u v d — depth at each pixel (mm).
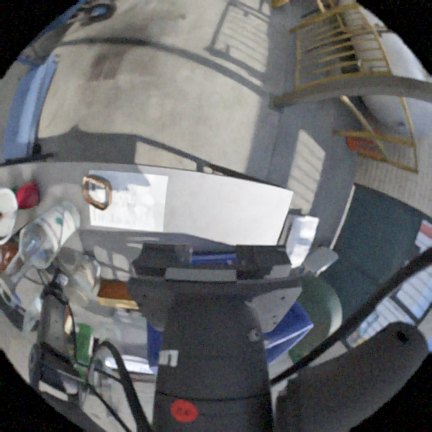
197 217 362
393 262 1021
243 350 53
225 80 915
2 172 120
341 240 1920
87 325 403
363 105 1097
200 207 355
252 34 736
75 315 369
